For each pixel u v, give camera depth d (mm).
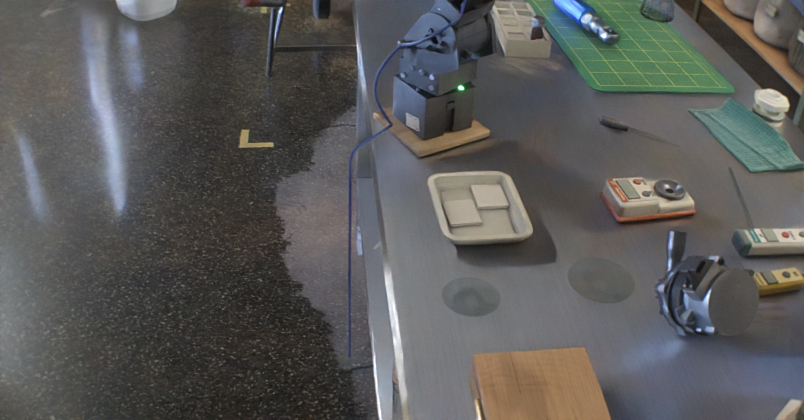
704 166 1098
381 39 1395
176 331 1930
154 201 2384
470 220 947
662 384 747
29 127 2730
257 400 1766
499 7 1503
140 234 2245
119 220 2294
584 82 1298
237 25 3550
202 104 2908
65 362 1803
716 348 790
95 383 1759
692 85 1319
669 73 1352
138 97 2941
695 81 1334
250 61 3230
